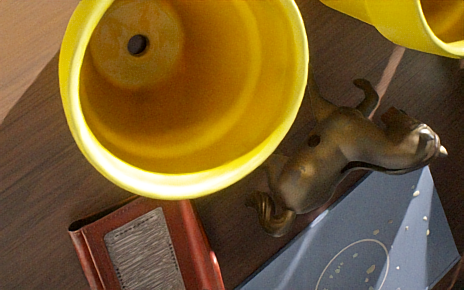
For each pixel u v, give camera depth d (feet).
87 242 0.769
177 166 0.551
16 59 0.708
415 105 1.054
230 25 0.623
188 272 0.884
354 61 0.954
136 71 0.749
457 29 0.697
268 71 0.576
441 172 1.147
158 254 0.851
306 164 0.731
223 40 0.656
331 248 1.038
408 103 1.043
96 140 0.486
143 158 0.554
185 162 0.561
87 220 0.801
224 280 0.952
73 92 0.426
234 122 0.596
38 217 0.774
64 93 0.429
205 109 0.643
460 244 1.256
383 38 0.972
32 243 0.780
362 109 0.803
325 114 0.775
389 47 0.984
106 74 0.733
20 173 0.747
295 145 0.942
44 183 0.765
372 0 0.635
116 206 0.815
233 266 0.953
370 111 0.800
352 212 1.037
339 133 0.727
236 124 0.592
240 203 0.923
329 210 1.006
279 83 0.551
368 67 0.972
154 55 0.753
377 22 0.657
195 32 0.727
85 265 0.781
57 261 0.804
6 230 0.758
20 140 0.736
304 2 0.877
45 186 0.767
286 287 1.012
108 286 0.803
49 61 0.727
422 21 0.570
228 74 0.643
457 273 1.286
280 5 0.498
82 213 0.802
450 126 1.121
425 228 1.158
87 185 0.794
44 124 0.745
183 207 0.852
